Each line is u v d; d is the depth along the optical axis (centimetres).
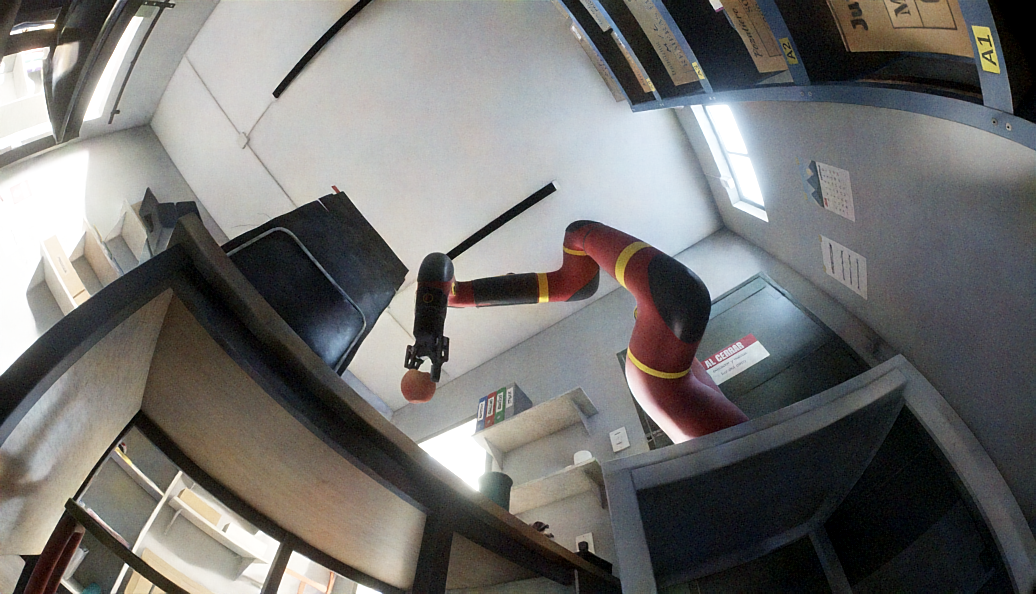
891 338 78.3
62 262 75.6
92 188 110.2
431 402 290.7
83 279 101.3
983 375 29.7
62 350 12.7
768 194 133.1
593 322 232.9
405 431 279.3
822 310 116.5
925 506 39.3
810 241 116.2
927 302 52.9
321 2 138.6
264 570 140.8
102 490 77.9
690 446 30.5
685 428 53.3
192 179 199.3
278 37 148.5
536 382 222.0
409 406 311.7
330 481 52.7
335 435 40.3
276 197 213.7
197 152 187.4
